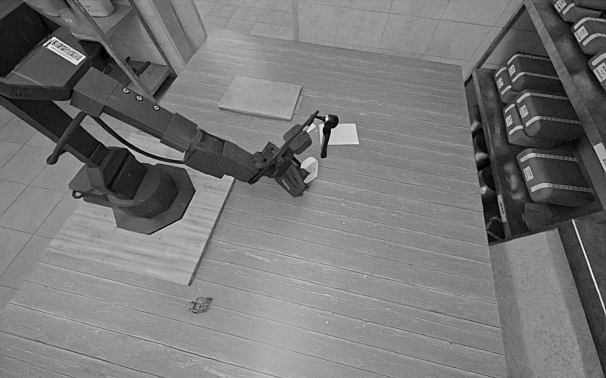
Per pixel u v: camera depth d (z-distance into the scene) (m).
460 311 0.498
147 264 0.514
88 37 1.359
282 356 0.454
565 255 0.514
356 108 0.780
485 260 0.550
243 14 2.527
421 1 1.187
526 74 1.083
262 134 0.718
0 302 1.181
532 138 1.011
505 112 1.134
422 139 0.722
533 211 0.887
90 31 1.365
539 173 0.916
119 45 1.834
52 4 1.377
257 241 0.561
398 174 0.659
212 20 2.459
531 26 1.187
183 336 0.467
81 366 0.441
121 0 1.504
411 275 0.531
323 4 1.290
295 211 0.599
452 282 0.525
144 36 1.712
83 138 0.373
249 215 0.592
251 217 0.589
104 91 0.264
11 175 1.530
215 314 0.486
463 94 0.823
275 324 0.480
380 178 0.652
